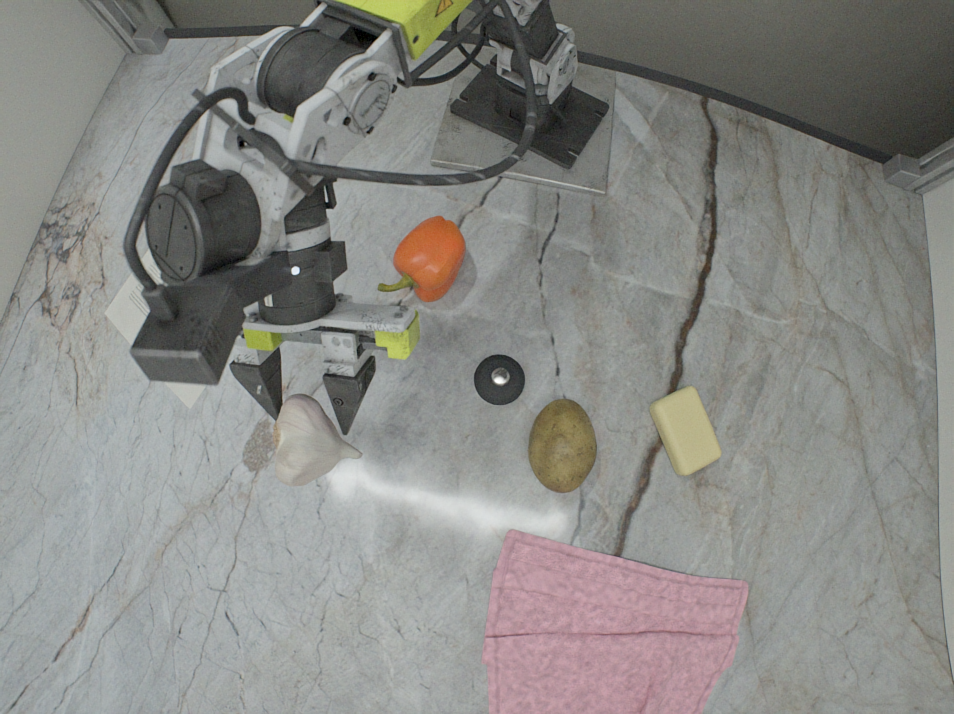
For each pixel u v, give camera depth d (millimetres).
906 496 551
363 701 499
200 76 678
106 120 663
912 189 648
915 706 497
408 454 562
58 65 591
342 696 500
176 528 537
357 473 557
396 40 244
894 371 589
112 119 663
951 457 544
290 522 544
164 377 202
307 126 222
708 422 544
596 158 628
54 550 522
